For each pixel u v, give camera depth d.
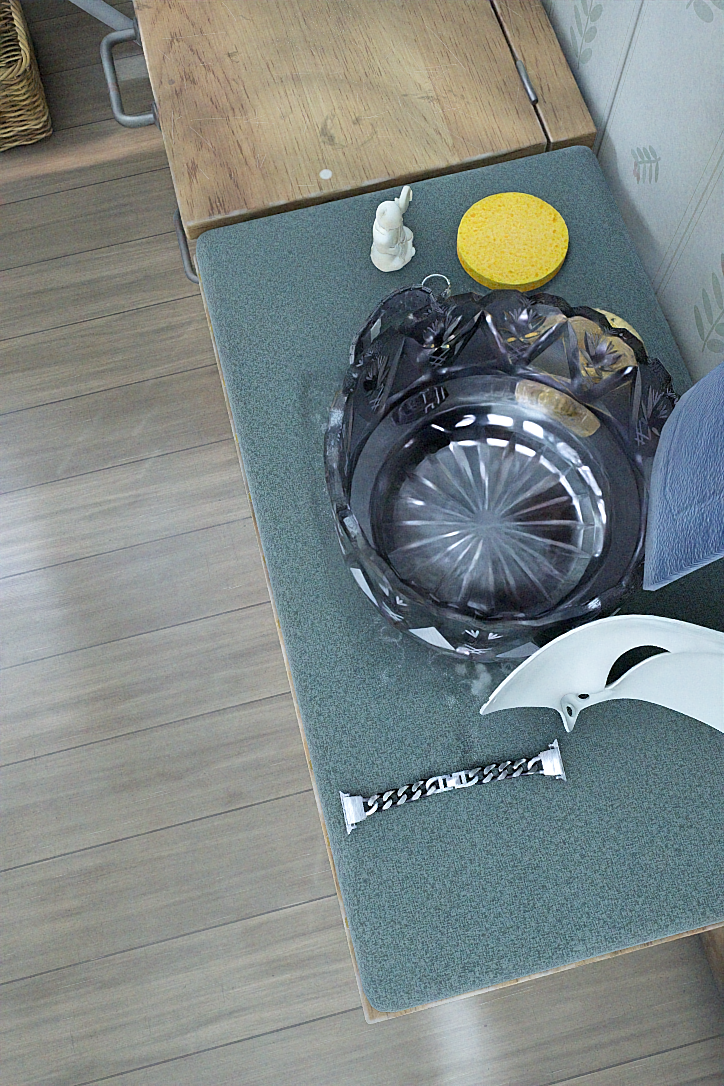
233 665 0.971
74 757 0.944
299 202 0.630
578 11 0.654
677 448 0.263
